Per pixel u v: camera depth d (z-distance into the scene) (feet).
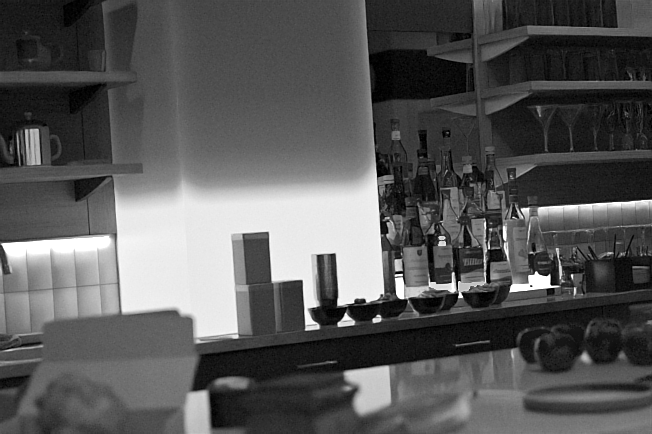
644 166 17.818
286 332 12.592
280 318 12.675
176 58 12.614
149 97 13.074
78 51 13.693
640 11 17.883
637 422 6.239
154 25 12.907
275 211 13.117
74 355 6.615
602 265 15.186
